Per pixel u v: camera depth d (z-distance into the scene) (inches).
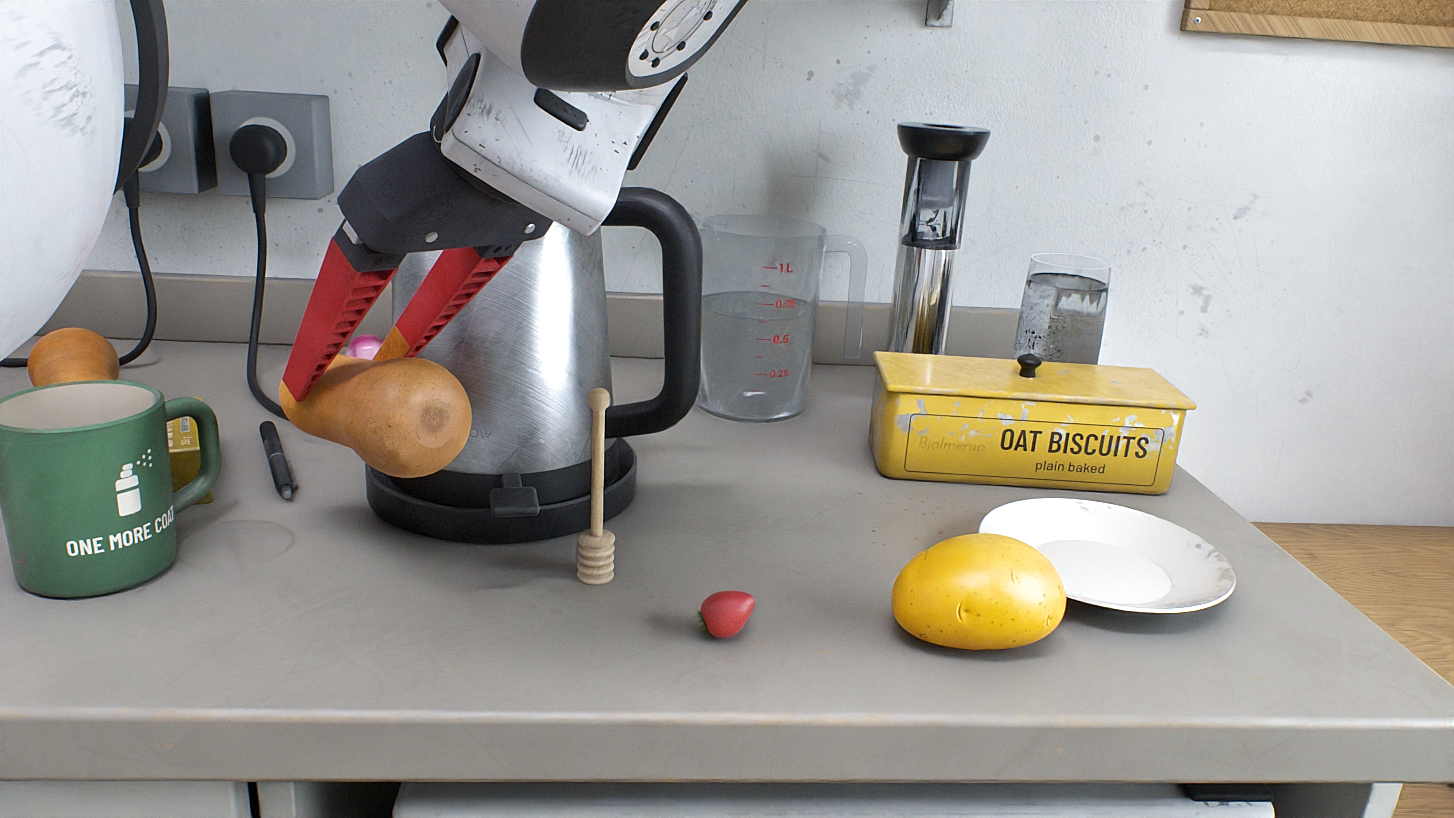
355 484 27.35
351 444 19.87
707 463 30.13
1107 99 38.47
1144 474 29.50
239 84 36.19
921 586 20.92
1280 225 40.48
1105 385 29.84
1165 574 24.81
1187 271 40.81
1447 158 40.10
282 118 34.79
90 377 28.52
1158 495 29.88
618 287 39.42
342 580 22.66
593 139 15.71
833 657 20.95
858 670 20.57
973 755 19.56
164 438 21.96
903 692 19.95
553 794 21.66
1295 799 25.02
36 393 22.08
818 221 39.15
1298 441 43.53
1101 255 40.36
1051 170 39.16
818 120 37.97
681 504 27.38
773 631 21.74
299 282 37.70
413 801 21.26
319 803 22.41
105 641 19.97
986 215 39.53
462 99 14.81
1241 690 20.71
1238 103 38.86
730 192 38.58
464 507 24.77
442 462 20.05
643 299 38.75
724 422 33.45
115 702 18.25
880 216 39.26
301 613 21.32
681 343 24.72
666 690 19.56
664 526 26.10
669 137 37.79
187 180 35.20
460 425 20.06
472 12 12.17
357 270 18.17
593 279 25.13
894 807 22.02
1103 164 39.23
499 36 12.18
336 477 27.69
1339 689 20.95
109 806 19.54
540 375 24.37
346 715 18.40
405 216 17.33
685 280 24.24
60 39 5.66
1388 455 44.05
